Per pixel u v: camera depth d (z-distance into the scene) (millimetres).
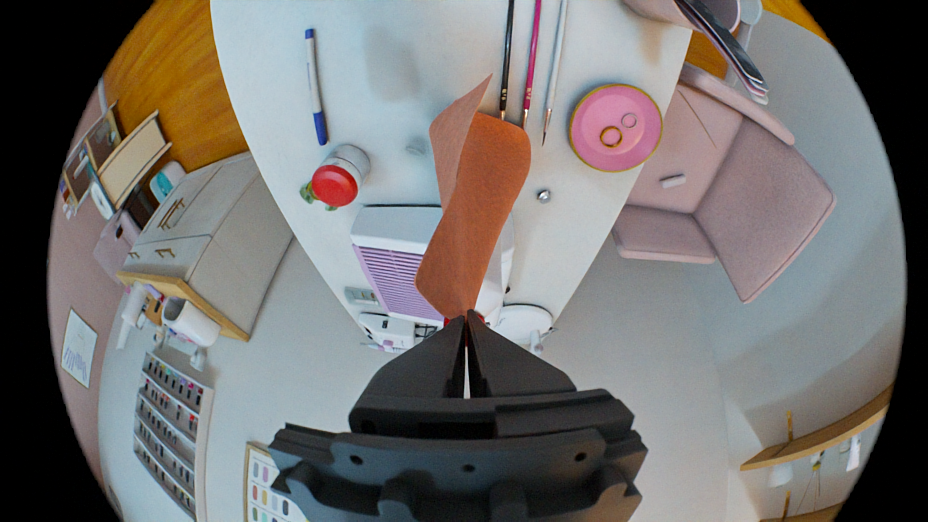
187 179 820
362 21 155
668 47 149
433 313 474
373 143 283
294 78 193
